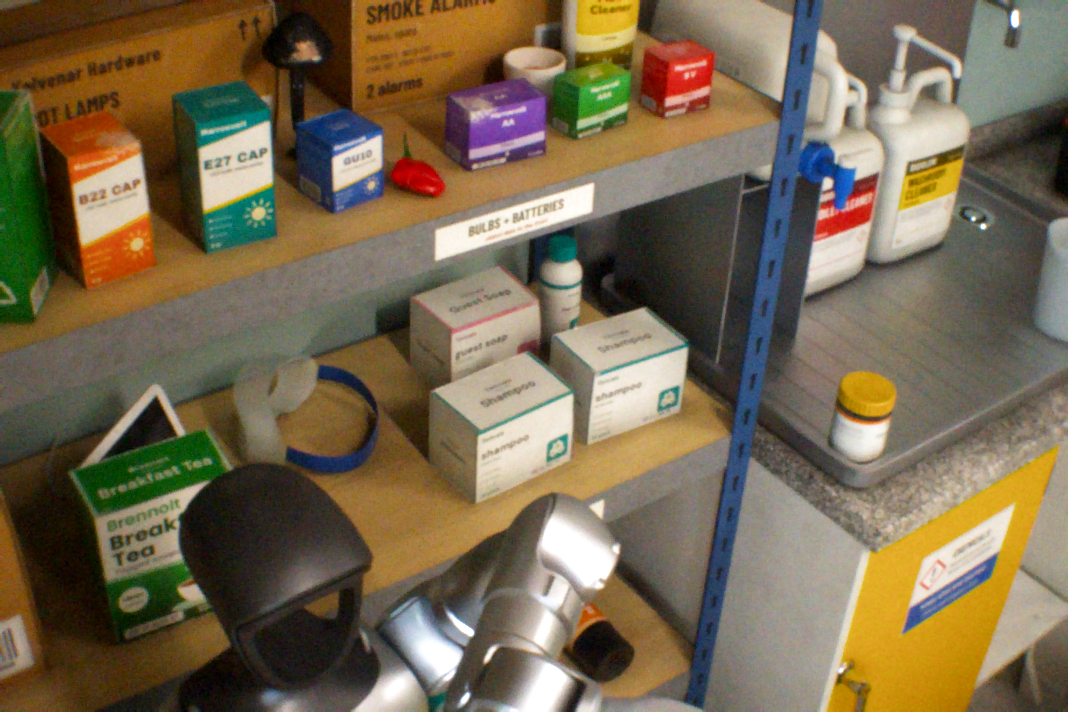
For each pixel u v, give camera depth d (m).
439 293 1.626
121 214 1.029
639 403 1.575
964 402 1.746
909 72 2.151
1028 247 2.105
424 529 1.430
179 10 1.175
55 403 1.499
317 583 0.871
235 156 1.061
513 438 1.455
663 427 1.596
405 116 1.326
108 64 1.120
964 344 1.859
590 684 0.817
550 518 0.934
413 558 1.393
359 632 1.036
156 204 1.159
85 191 0.998
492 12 1.345
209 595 0.892
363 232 1.134
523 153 1.256
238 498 0.894
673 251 1.769
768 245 1.449
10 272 0.974
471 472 1.452
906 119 1.926
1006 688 2.529
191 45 1.163
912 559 1.754
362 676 1.022
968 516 1.799
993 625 2.077
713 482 1.782
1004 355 1.843
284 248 1.107
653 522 1.929
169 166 1.209
